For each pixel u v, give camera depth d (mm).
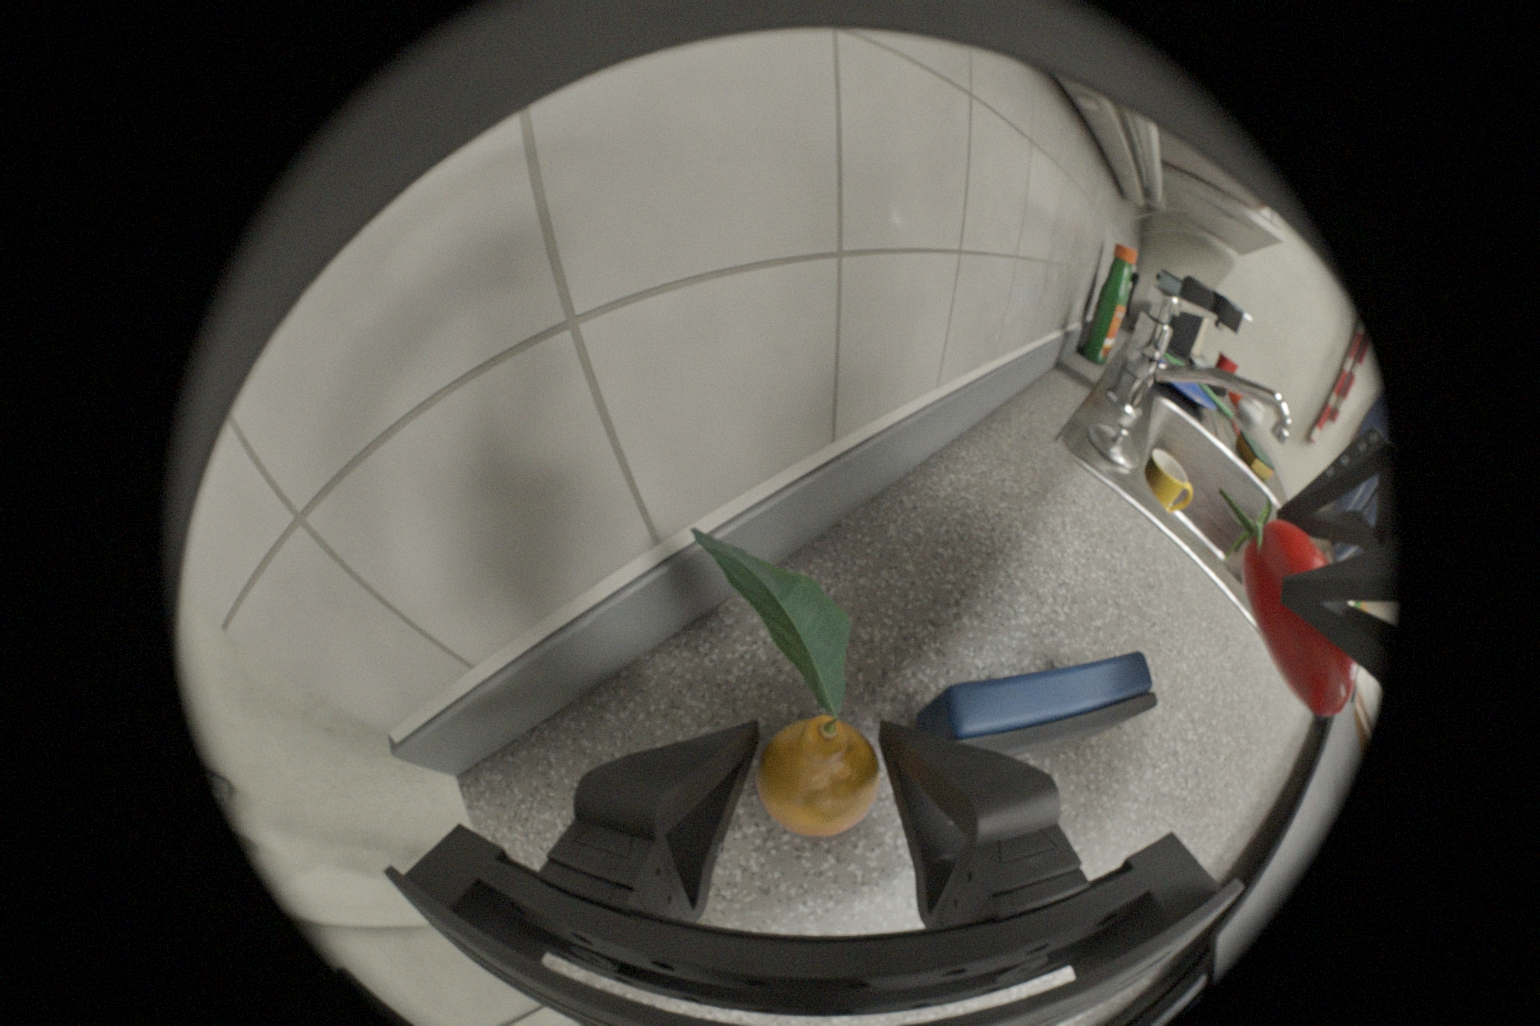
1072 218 205
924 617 186
